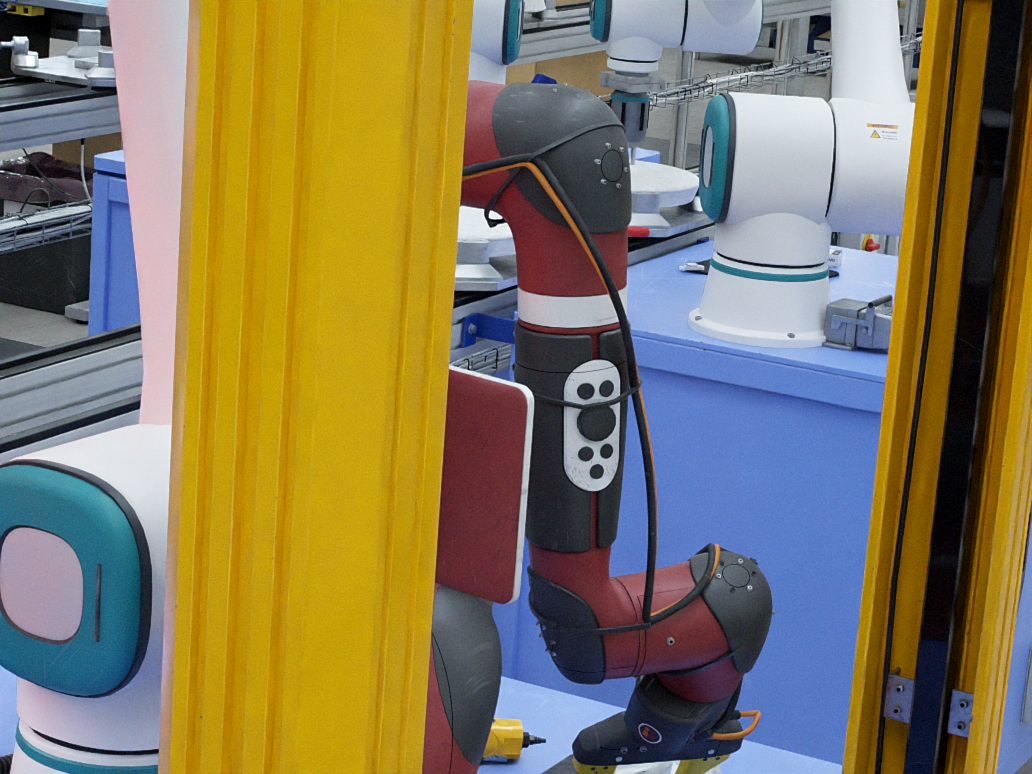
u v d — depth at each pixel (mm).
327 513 1350
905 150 4115
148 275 2398
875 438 4058
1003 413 2448
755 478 4169
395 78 1300
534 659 4431
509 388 1865
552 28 8105
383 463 1352
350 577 1362
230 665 1394
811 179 4108
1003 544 2387
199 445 1374
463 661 1981
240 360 1351
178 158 2359
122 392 3905
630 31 4855
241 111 1321
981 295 2387
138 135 2376
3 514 2248
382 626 1388
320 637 1366
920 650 2481
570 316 2085
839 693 4168
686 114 9093
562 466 2118
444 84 1341
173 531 1406
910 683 2507
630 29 4853
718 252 4223
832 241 5729
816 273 4181
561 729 2746
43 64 6349
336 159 1303
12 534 2249
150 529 2206
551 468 2121
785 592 4181
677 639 2191
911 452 2455
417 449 1387
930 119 2382
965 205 2428
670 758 2390
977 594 2494
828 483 4110
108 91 6191
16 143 5926
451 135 1352
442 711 1964
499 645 2019
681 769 2441
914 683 2492
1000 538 2387
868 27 4261
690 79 9057
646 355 4206
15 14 8026
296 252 1326
